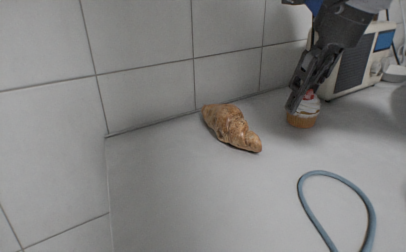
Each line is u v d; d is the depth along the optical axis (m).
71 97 0.361
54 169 0.385
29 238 0.403
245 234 0.228
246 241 0.222
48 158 0.374
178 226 0.240
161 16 0.388
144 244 0.224
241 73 0.517
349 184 0.277
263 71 0.548
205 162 0.333
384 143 0.355
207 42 0.448
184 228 0.237
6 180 0.355
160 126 0.436
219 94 0.505
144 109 0.429
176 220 0.247
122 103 0.405
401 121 0.413
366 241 0.216
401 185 0.277
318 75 0.350
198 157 0.344
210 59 0.464
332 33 0.313
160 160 0.342
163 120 0.452
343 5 0.292
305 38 0.583
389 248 0.210
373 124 0.408
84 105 0.374
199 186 0.290
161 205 0.266
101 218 0.462
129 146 0.380
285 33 0.542
